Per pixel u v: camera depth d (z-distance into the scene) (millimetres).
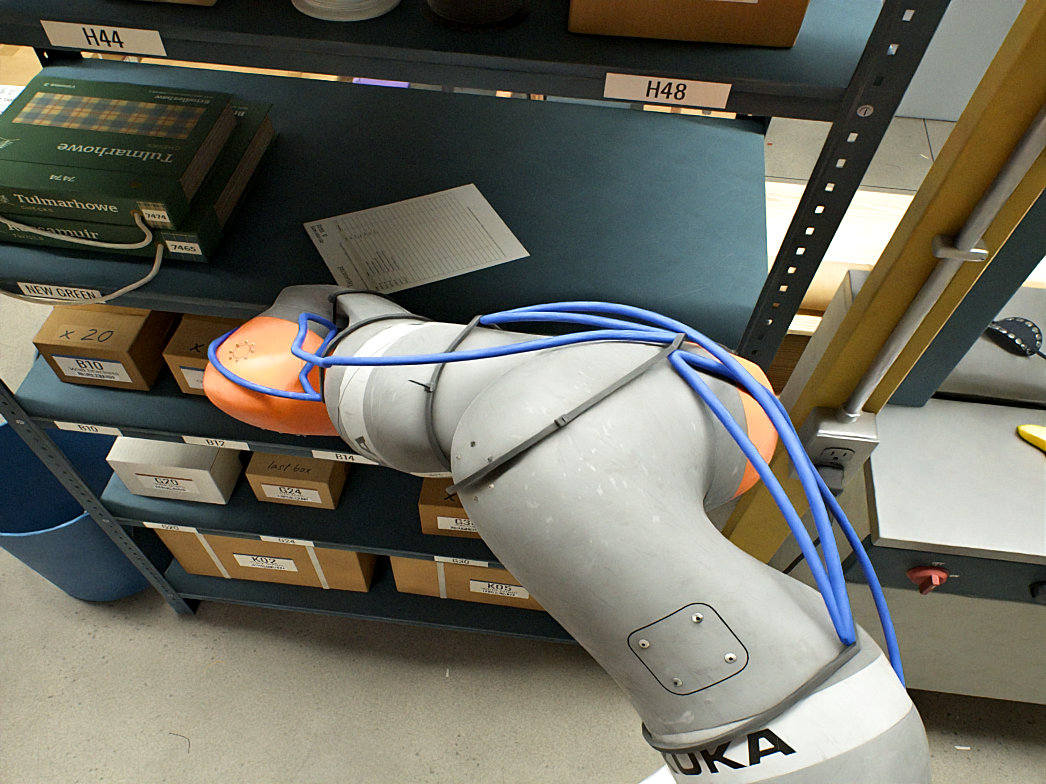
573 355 502
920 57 598
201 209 944
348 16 658
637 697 487
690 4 631
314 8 663
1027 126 690
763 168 1100
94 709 1779
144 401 1228
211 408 1225
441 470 655
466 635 1902
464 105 1162
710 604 453
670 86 642
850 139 3067
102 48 671
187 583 1810
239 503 1509
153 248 949
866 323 911
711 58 646
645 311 549
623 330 524
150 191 893
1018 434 1317
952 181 744
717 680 452
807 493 472
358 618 1804
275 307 826
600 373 489
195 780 1702
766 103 645
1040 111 662
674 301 951
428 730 1776
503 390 489
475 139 1117
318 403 794
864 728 446
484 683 1839
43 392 1232
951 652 1546
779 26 640
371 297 780
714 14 636
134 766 1714
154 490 1487
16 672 1820
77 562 1716
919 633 1487
